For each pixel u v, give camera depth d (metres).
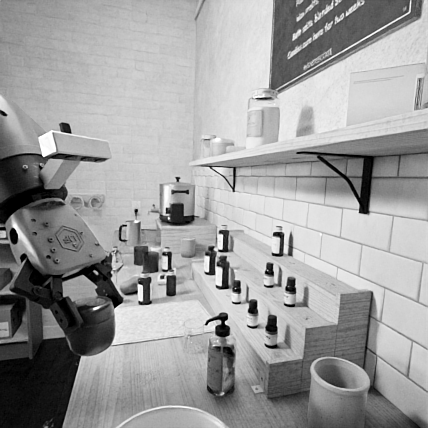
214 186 1.879
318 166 0.842
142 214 2.508
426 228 0.534
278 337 0.727
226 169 1.643
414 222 0.557
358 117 0.477
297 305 0.755
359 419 0.486
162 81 2.404
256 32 1.266
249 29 1.339
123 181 2.431
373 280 0.652
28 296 0.342
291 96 0.996
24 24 2.095
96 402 0.586
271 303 0.764
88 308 0.377
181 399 0.603
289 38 0.981
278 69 1.056
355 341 0.657
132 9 2.272
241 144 1.445
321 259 0.834
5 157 0.379
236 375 0.684
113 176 2.402
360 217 0.689
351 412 0.479
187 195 1.815
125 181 2.435
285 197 1.024
